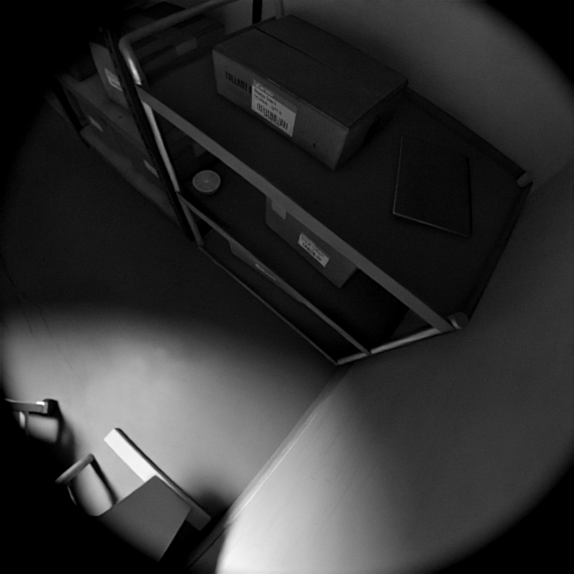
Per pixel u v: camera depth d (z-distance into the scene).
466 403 0.347
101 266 1.214
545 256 0.414
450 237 0.505
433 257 0.483
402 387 0.557
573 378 0.226
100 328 1.120
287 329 1.247
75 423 0.971
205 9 0.546
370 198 0.508
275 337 1.226
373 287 0.832
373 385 0.716
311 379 1.186
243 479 1.008
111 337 1.115
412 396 0.492
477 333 0.449
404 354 0.684
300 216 0.472
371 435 0.516
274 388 1.150
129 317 1.157
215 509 0.952
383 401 0.587
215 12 0.836
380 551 0.267
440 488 0.274
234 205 0.861
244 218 0.850
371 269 0.448
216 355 1.161
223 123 0.522
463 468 0.269
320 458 0.648
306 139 0.499
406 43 0.594
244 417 1.092
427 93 0.651
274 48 0.481
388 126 0.590
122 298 1.181
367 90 0.473
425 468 0.321
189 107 0.525
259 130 0.528
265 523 0.604
